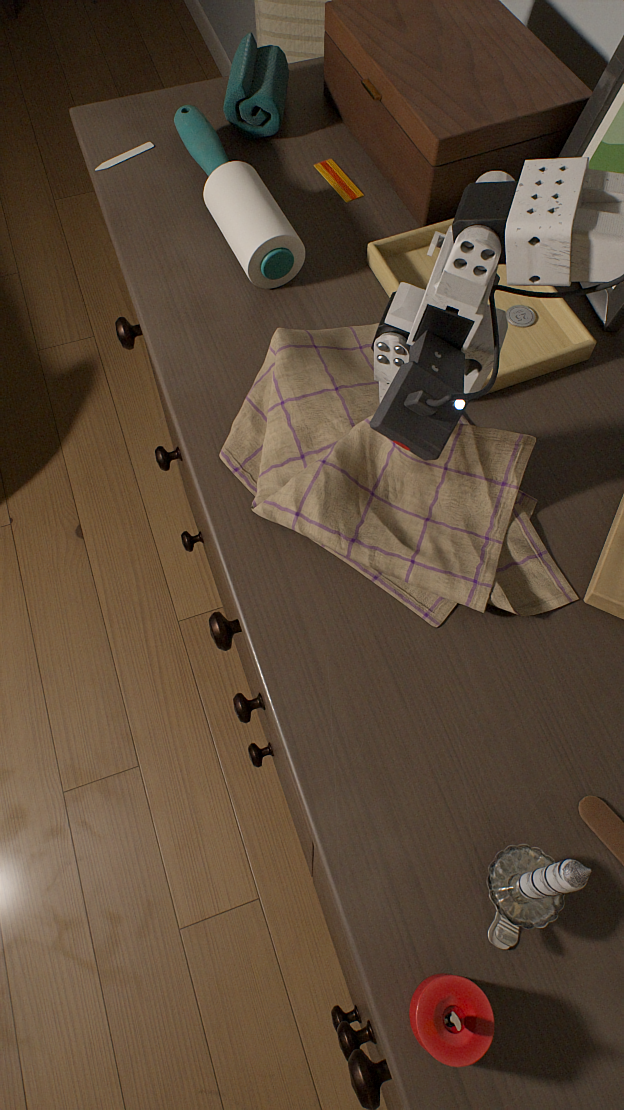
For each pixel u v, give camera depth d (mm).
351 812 441
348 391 558
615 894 422
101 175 708
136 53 2222
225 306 630
